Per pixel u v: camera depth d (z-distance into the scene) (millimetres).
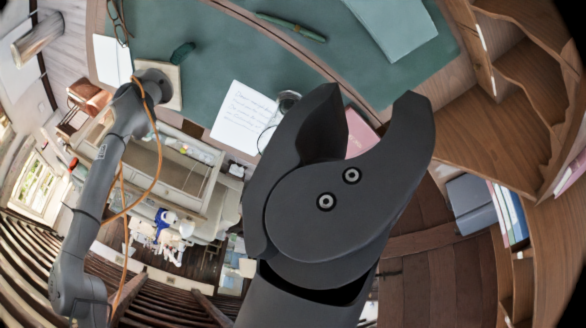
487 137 193
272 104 393
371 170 67
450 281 575
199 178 1735
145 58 300
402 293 746
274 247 75
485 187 367
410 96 86
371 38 240
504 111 157
